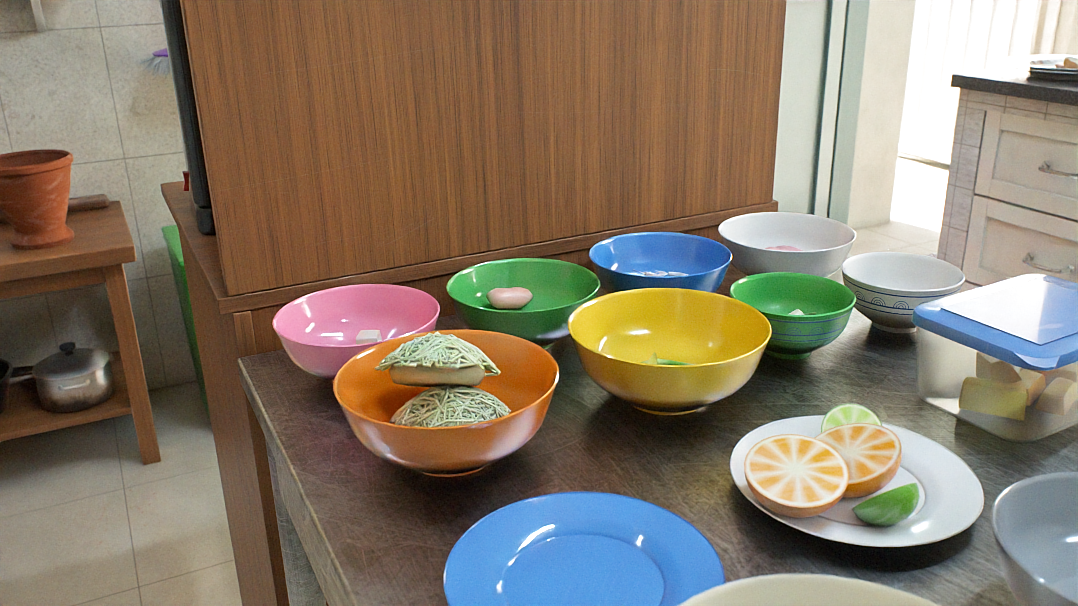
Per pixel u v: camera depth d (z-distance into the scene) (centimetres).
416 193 98.1
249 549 126.9
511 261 98.2
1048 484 57.5
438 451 64.5
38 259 199.4
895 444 64.5
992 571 58.4
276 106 88.9
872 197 389.1
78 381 217.4
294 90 89.2
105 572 188.9
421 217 99.2
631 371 72.7
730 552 60.9
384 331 91.5
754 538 62.2
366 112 93.0
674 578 56.9
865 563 59.5
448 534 63.4
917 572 58.5
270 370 88.4
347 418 67.6
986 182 213.4
